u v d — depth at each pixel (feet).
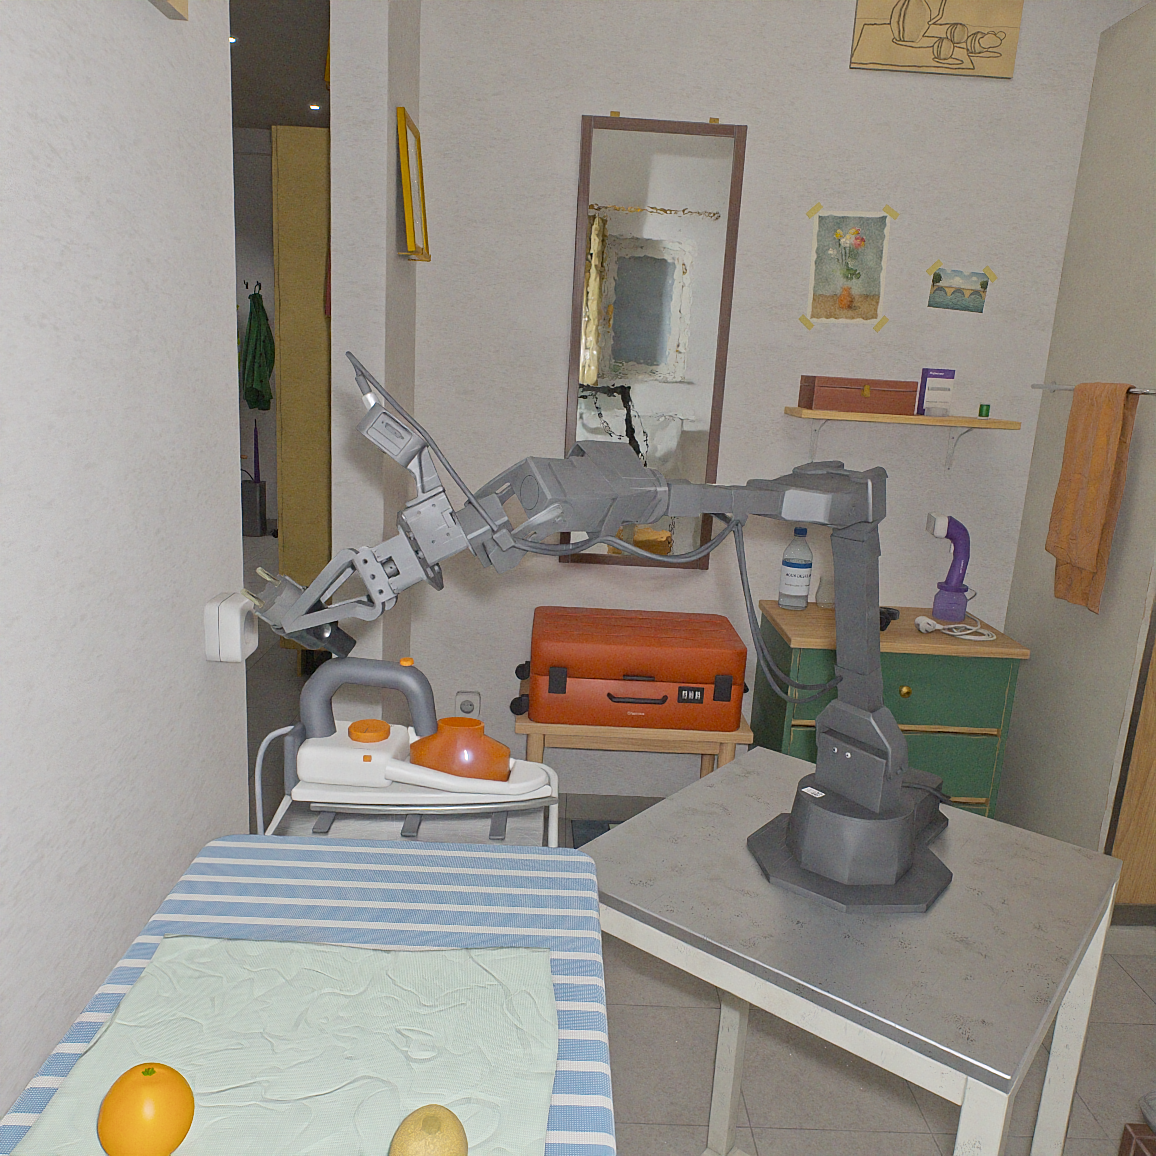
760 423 8.647
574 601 8.995
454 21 7.857
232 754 4.008
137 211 2.873
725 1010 4.798
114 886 2.946
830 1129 5.750
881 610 8.063
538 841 3.078
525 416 8.596
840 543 3.154
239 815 4.143
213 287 3.525
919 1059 2.624
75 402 2.561
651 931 3.143
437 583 2.351
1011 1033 2.641
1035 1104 6.045
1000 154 8.163
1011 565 8.988
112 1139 1.681
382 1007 2.205
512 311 8.388
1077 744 7.766
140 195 2.887
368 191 6.766
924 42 7.899
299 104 19.098
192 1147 1.792
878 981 2.836
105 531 2.770
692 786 4.090
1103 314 7.701
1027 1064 2.687
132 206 2.838
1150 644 7.084
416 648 9.074
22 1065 2.460
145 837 3.161
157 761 3.229
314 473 12.471
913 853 3.447
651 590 8.984
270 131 21.470
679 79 7.986
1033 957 3.000
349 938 2.463
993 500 8.844
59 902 2.610
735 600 9.020
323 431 12.350
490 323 8.408
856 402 8.014
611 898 3.223
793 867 3.405
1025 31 7.948
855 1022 2.723
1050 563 8.326
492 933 2.520
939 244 8.321
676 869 3.405
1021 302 8.444
